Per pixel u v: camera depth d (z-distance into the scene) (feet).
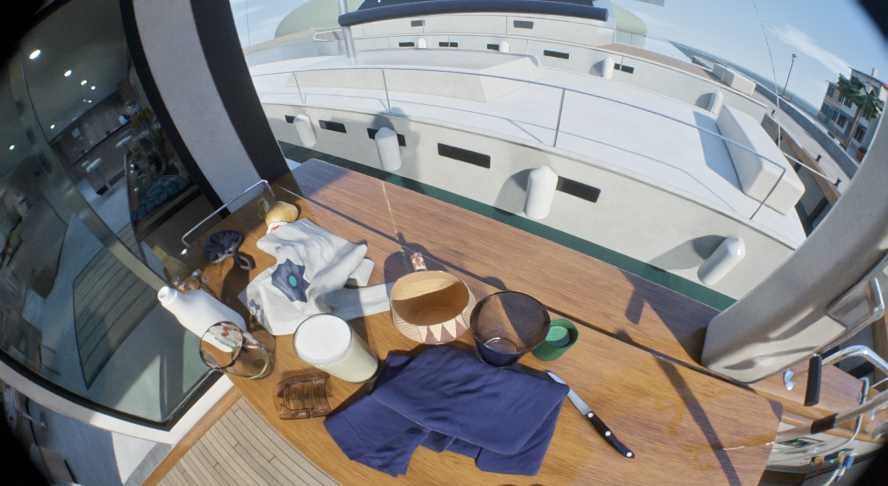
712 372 1.310
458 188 11.168
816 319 0.603
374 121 10.352
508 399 1.172
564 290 1.889
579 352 1.387
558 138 7.956
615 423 1.078
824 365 0.734
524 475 0.946
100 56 2.193
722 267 5.848
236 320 1.414
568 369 1.325
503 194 9.961
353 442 1.064
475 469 0.987
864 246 0.338
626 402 1.150
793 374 1.027
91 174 8.329
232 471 2.441
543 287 1.917
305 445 1.048
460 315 1.203
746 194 6.028
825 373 0.904
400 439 1.071
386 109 10.142
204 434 2.814
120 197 8.723
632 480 0.826
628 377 1.247
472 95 10.255
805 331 0.671
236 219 2.288
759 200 5.786
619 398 1.173
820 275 0.588
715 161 7.378
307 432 1.102
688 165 7.066
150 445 2.278
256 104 2.393
